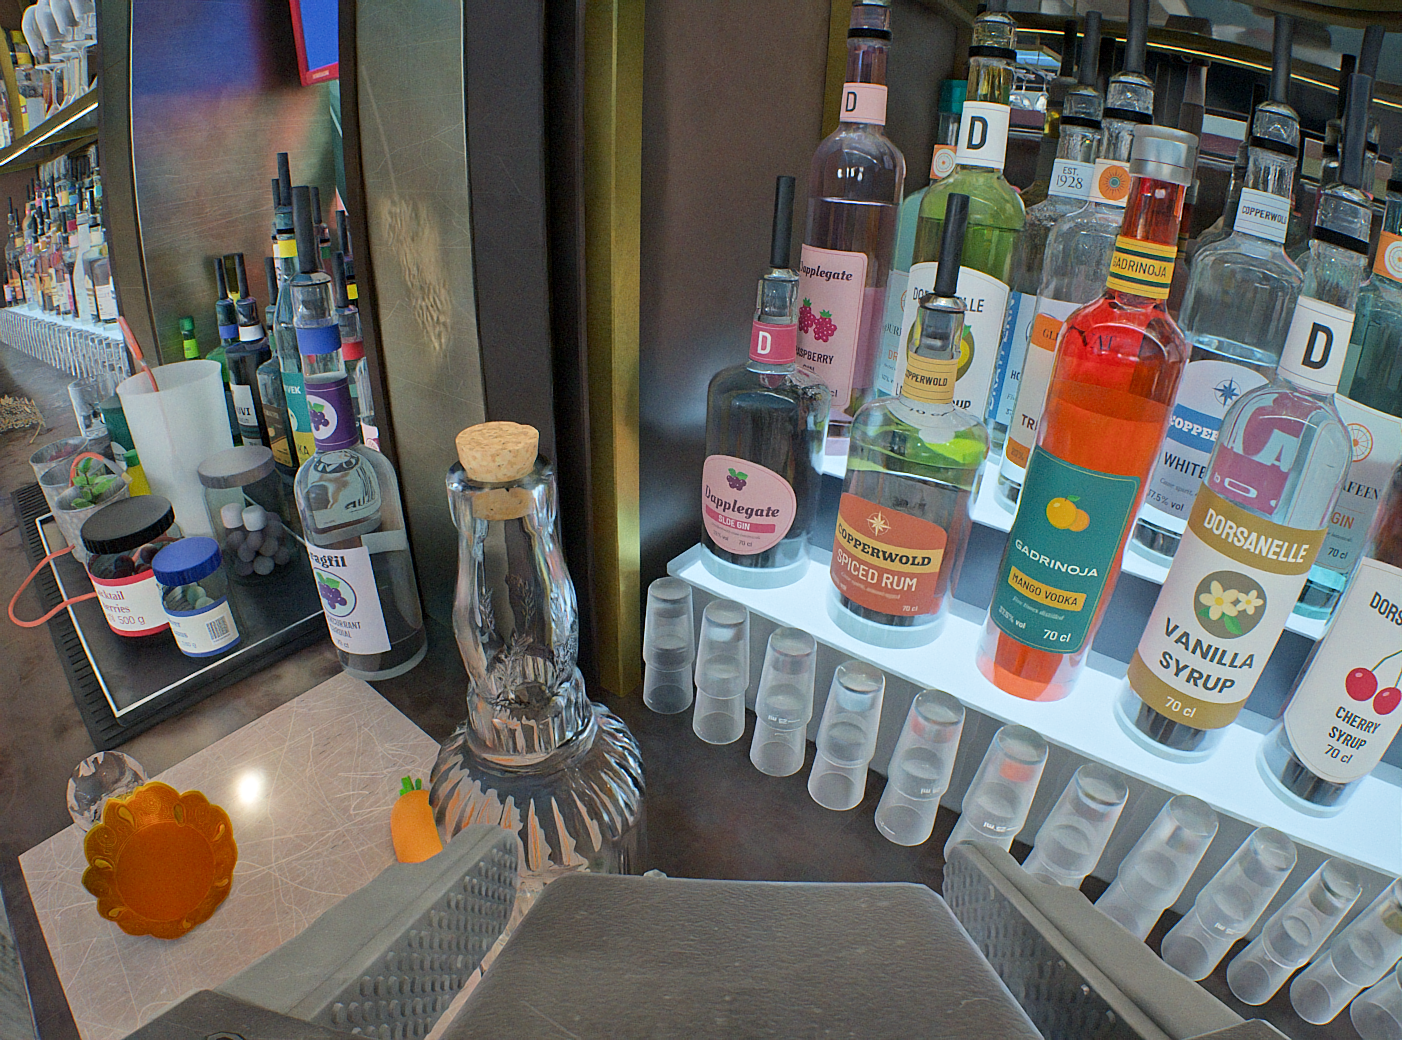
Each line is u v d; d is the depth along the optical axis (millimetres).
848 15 519
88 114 1043
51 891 323
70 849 357
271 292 763
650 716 539
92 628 553
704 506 514
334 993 77
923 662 466
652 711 544
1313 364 274
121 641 544
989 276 431
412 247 450
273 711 508
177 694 496
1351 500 331
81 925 310
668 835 442
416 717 520
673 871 417
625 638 532
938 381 399
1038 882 124
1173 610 349
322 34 847
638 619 539
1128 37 340
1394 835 306
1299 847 317
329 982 79
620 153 372
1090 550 361
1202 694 342
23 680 488
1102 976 86
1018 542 392
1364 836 299
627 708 545
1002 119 404
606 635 535
